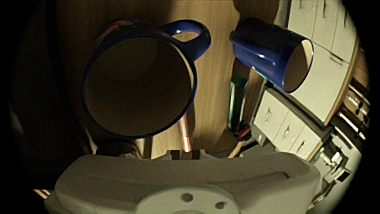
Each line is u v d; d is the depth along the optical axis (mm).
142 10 160
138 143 270
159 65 183
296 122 1224
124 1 145
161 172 112
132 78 194
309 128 1092
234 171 111
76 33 139
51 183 190
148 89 175
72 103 180
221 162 127
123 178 99
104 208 65
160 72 177
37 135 166
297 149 1232
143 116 145
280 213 67
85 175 93
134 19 133
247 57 217
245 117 366
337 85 865
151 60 192
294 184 68
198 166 122
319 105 1069
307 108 1199
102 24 149
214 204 73
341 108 1098
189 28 158
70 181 79
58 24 121
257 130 1862
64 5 113
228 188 93
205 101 281
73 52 149
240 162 124
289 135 1316
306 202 67
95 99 119
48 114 163
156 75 181
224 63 252
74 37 140
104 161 120
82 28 140
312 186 66
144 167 118
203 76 250
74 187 74
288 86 207
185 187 72
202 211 73
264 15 229
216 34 217
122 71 184
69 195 66
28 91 132
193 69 112
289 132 1313
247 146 2296
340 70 811
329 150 1039
